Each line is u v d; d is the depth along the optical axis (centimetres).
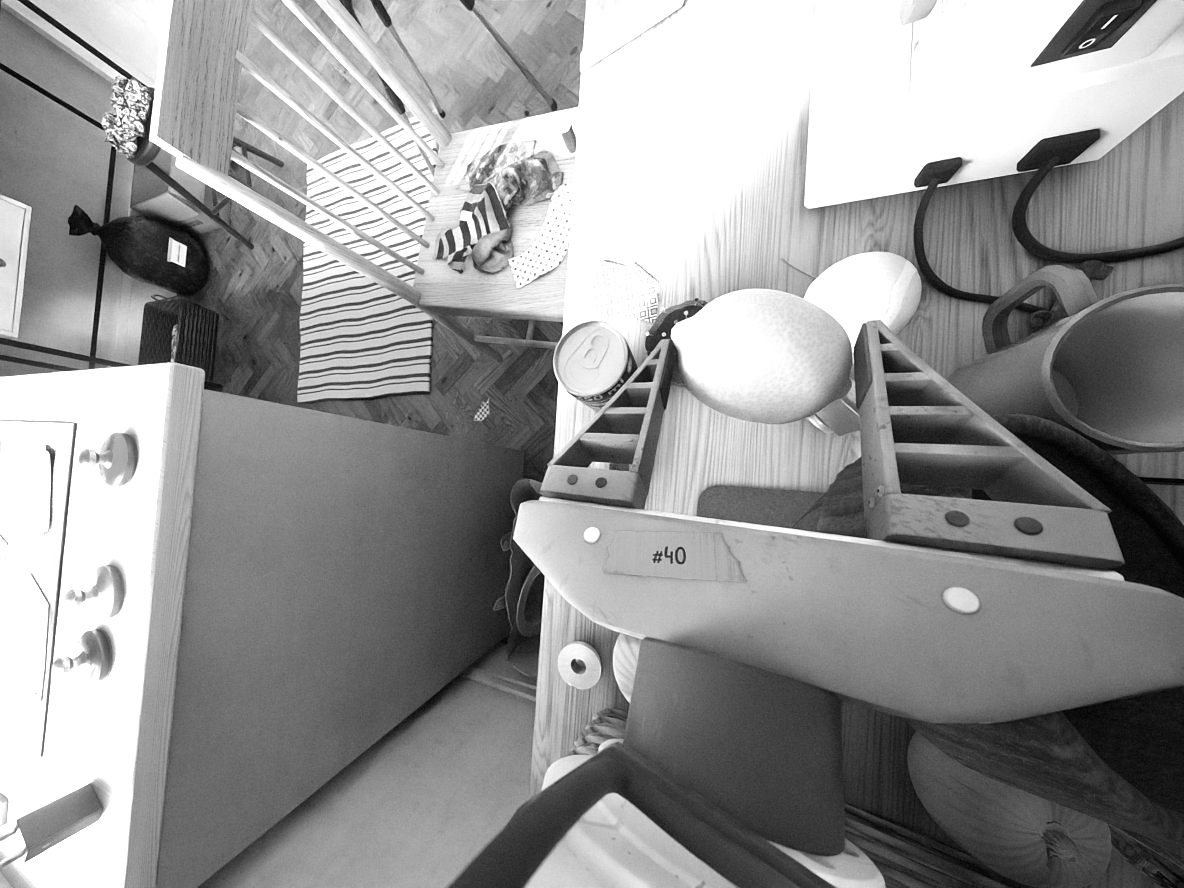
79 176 175.6
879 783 27.1
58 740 43.4
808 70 31.0
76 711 42.1
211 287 196.4
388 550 69.7
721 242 32.9
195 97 49.1
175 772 42.0
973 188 26.7
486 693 97.0
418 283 84.1
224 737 46.3
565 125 66.0
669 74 35.4
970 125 22.2
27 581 47.9
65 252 173.1
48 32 154.0
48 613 45.2
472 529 96.1
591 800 5.3
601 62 38.1
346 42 165.6
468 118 138.1
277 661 51.8
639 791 6.7
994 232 26.2
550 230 72.0
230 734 46.9
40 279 167.1
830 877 6.4
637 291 35.3
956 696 7.3
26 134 161.5
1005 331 23.8
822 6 28.1
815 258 30.2
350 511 61.4
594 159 37.8
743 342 13.6
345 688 62.6
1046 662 7.1
